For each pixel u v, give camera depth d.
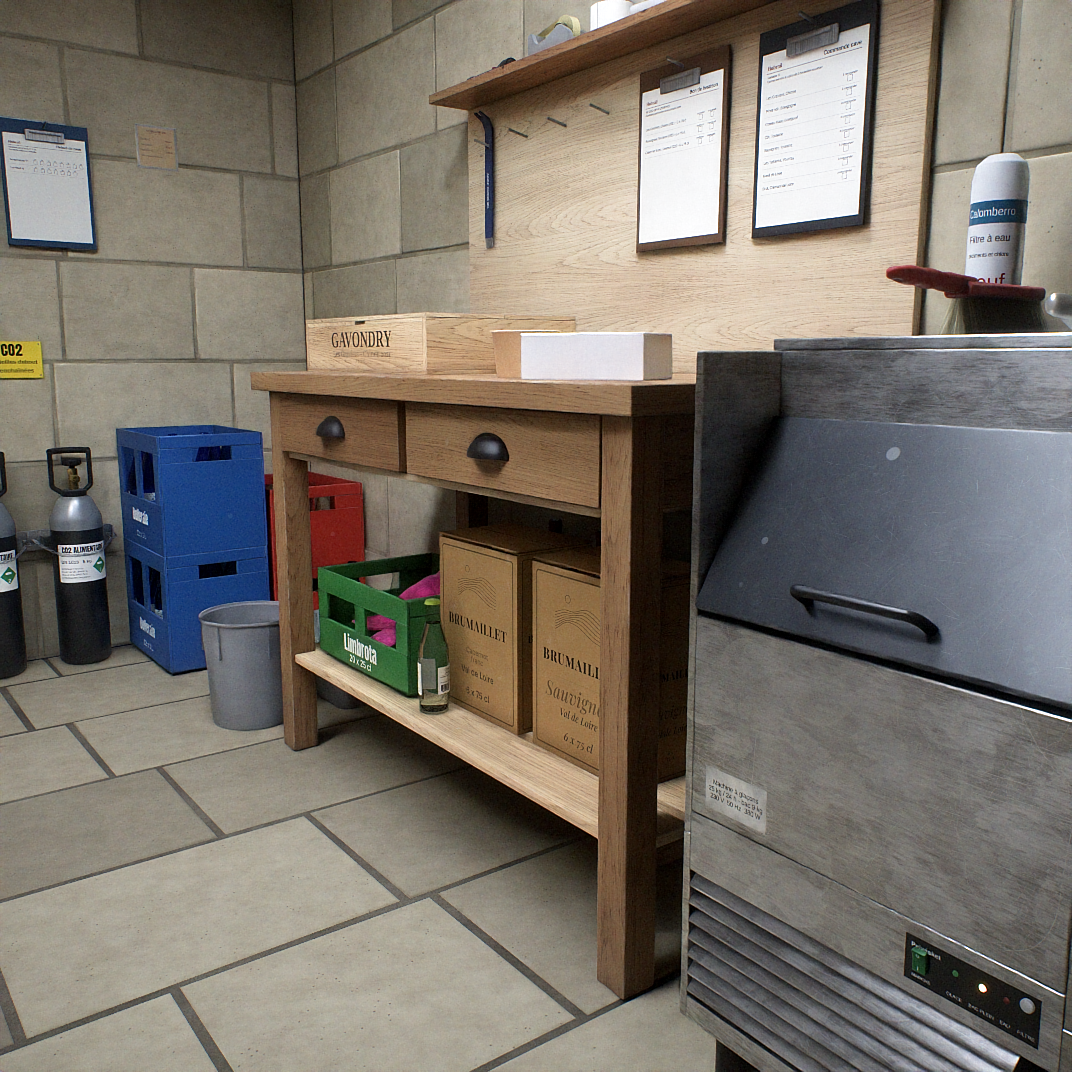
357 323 2.081
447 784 2.145
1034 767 0.862
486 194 2.419
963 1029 0.952
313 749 2.339
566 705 1.675
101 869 1.802
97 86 2.929
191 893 1.718
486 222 2.430
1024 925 0.885
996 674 0.878
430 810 2.023
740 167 1.809
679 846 1.479
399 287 2.866
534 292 2.328
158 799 2.080
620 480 1.321
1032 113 1.419
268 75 3.213
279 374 2.105
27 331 2.905
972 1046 0.939
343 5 2.959
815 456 1.124
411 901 1.694
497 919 1.634
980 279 1.329
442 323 1.873
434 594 2.192
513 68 2.129
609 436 1.330
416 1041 1.349
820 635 1.021
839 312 1.673
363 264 3.032
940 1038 0.973
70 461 2.916
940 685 0.925
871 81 1.572
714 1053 1.324
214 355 3.229
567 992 1.449
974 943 0.925
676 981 1.474
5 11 2.773
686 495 1.390
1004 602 0.900
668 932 1.597
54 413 2.979
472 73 2.478
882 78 1.570
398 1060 1.313
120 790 2.124
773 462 1.165
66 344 2.970
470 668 1.906
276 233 3.295
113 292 3.026
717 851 1.179
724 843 1.169
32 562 2.998
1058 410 0.944
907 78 1.537
